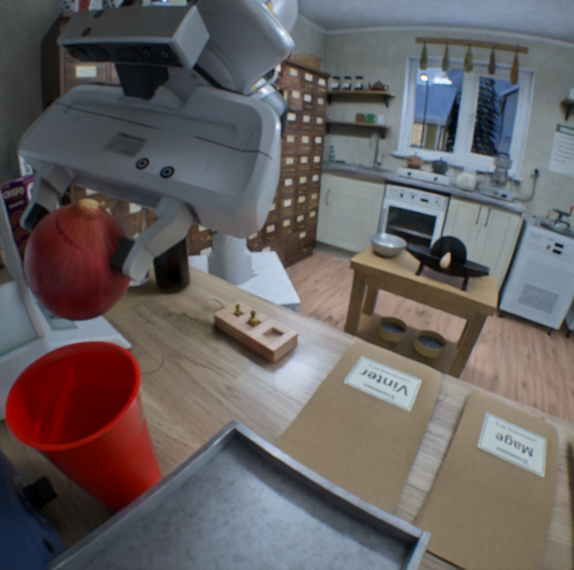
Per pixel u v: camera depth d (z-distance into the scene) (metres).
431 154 2.662
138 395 0.171
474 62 2.022
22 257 0.562
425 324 2.031
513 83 1.825
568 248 1.605
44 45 0.901
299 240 2.736
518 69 1.823
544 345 1.774
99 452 0.137
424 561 0.164
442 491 0.214
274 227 2.363
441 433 0.280
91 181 0.182
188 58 0.123
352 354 0.377
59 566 0.090
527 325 2.014
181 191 0.146
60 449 0.117
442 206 2.173
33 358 0.257
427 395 0.311
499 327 1.995
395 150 2.761
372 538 0.135
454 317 2.118
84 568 0.101
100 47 0.118
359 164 3.049
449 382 0.349
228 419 0.297
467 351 1.215
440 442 0.270
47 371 0.176
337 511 0.152
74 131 0.160
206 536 0.134
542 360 1.629
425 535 0.123
